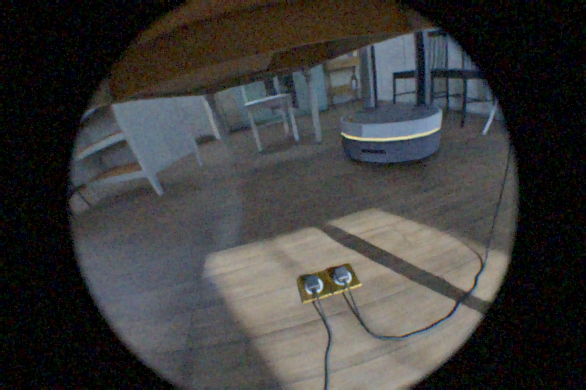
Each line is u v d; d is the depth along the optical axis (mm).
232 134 3302
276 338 458
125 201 1619
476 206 672
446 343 350
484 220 606
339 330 444
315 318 483
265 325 492
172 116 1622
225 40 414
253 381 379
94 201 1926
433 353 343
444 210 701
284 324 485
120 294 670
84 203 1999
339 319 467
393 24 446
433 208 726
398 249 607
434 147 1036
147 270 769
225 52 427
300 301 533
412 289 485
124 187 2059
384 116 1106
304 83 3129
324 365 385
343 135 1242
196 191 1410
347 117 1276
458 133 1318
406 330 405
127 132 1242
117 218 1330
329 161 1349
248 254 738
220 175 1595
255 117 3255
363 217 778
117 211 1456
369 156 1107
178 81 568
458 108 1862
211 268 713
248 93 3059
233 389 367
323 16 420
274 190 1151
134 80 412
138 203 1490
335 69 3280
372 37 628
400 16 436
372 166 1144
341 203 892
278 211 948
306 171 1288
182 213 1155
